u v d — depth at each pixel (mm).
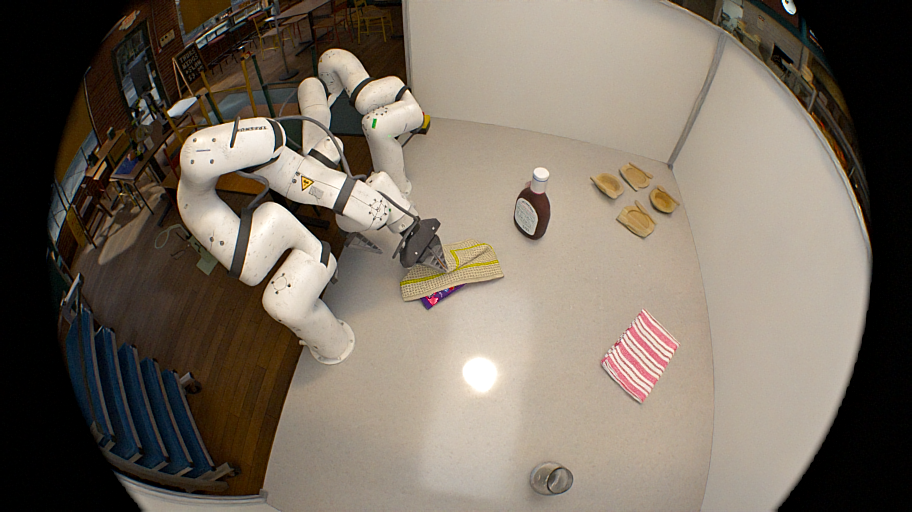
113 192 2492
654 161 1254
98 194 2392
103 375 611
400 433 672
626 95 1064
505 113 1271
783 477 215
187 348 1570
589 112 1173
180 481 723
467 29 1001
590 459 629
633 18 806
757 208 644
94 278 1735
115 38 1372
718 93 823
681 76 913
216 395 1433
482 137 1274
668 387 720
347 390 724
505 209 1058
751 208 675
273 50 4380
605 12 824
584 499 568
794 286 452
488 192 1100
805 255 420
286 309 526
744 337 626
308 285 560
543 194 864
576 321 842
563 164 1198
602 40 915
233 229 468
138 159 1590
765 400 450
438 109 1316
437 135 1276
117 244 2009
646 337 796
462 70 1146
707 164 939
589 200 1095
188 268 1918
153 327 1605
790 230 489
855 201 194
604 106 1132
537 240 991
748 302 642
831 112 1033
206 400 1400
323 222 2113
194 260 1961
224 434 1304
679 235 1021
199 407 1363
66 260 1603
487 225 1020
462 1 911
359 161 2540
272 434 1363
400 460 634
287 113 1703
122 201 2273
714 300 820
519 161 1196
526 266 938
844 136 838
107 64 1544
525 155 1218
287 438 636
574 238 999
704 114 942
